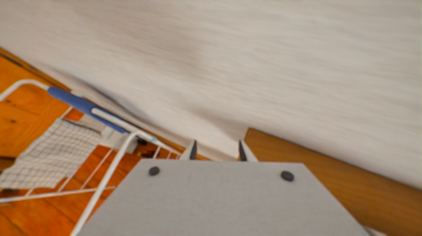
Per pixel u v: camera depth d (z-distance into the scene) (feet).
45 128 5.091
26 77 4.292
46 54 1.350
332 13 0.236
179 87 0.738
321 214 0.166
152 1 0.360
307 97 0.422
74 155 2.611
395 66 0.263
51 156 2.264
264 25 0.297
